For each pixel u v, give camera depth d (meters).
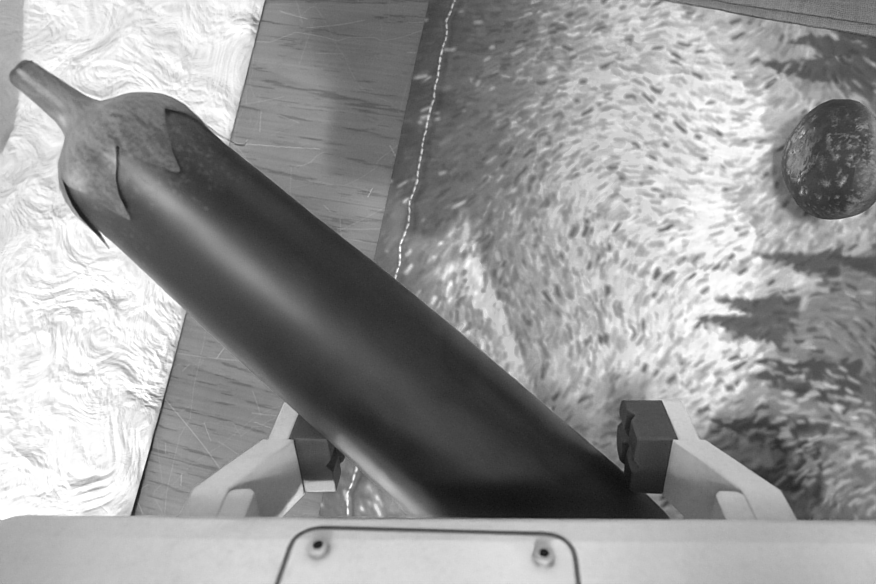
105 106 0.120
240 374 0.224
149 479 0.222
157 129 0.120
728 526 0.111
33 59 0.255
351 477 0.212
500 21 0.231
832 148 0.180
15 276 0.242
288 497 0.150
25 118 0.252
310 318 0.127
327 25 0.242
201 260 0.122
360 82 0.236
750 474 0.132
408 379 0.133
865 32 0.212
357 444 0.137
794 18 0.216
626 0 0.226
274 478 0.144
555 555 0.106
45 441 0.229
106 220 0.122
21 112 0.253
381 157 0.230
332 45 0.240
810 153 0.186
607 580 0.102
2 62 0.257
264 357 0.130
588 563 0.104
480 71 0.229
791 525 0.111
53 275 0.240
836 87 0.211
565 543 0.108
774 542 0.107
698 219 0.210
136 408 0.226
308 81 0.239
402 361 0.133
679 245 0.209
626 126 0.219
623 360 0.206
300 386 0.132
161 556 0.108
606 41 0.224
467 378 0.139
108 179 0.117
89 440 0.227
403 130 0.229
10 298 0.240
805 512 0.192
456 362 0.139
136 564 0.107
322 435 0.148
